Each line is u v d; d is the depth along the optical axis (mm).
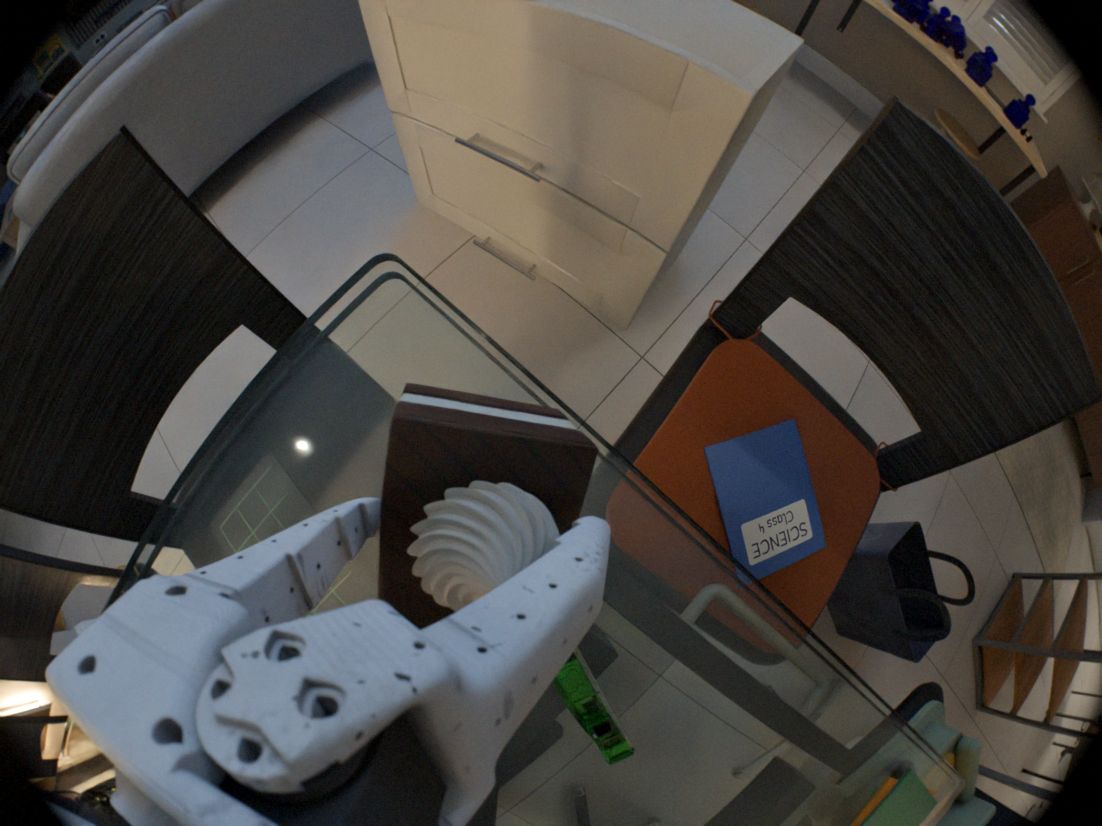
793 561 517
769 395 572
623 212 705
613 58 421
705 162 499
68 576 314
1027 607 986
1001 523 1065
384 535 97
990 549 1039
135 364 345
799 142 1360
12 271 139
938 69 933
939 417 438
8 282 139
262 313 459
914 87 1141
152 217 260
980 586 1004
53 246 176
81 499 304
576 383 1067
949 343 375
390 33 539
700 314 1132
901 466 532
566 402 1056
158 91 589
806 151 1351
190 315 379
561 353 1082
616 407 1061
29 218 421
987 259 270
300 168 1182
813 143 1372
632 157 581
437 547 82
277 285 1081
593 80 479
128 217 237
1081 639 495
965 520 1057
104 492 343
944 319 364
